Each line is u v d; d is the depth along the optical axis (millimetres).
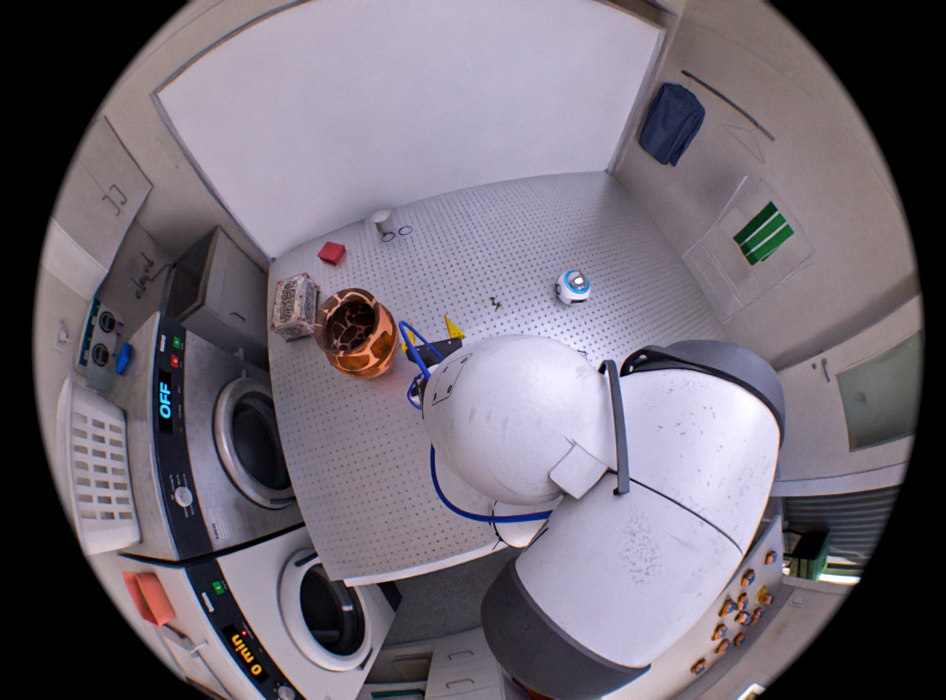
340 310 654
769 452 63
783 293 1045
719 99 799
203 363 592
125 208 336
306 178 727
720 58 536
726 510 57
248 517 525
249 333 1253
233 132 408
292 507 779
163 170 503
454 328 660
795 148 489
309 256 963
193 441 442
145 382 320
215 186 514
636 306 925
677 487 72
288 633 336
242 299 1243
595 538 79
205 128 325
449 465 141
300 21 225
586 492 103
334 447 715
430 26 398
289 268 942
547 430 107
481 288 920
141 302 644
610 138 1020
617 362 842
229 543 387
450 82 614
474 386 120
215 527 372
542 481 109
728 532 52
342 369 611
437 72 565
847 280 466
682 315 925
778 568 392
